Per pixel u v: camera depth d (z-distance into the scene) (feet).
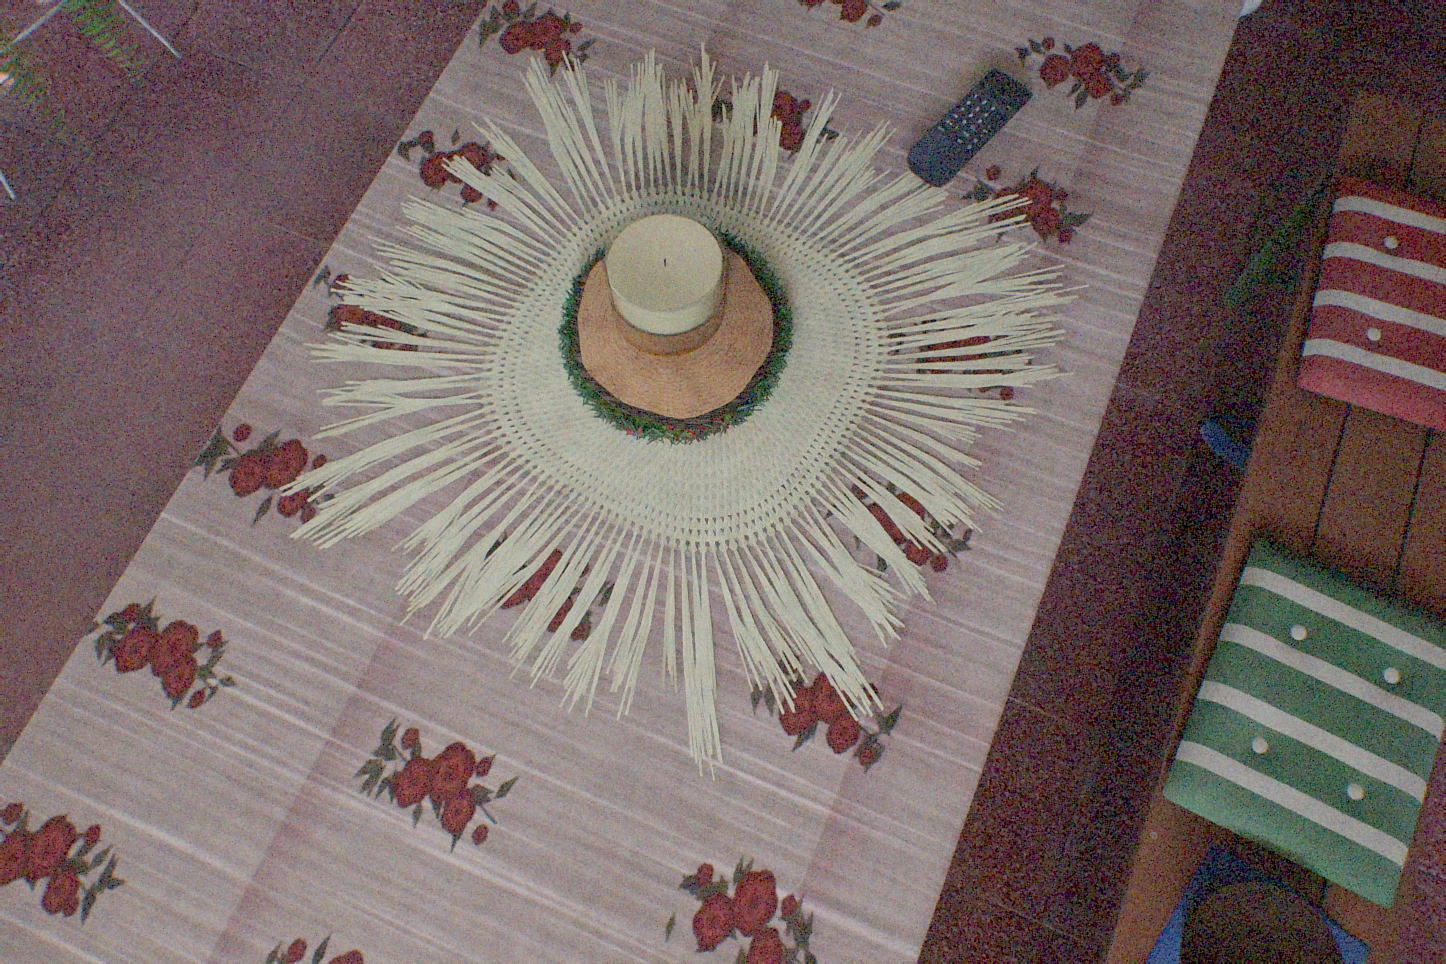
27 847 3.514
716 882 3.457
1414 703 4.507
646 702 3.653
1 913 3.448
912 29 4.606
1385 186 5.405
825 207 4.309
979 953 5.681
